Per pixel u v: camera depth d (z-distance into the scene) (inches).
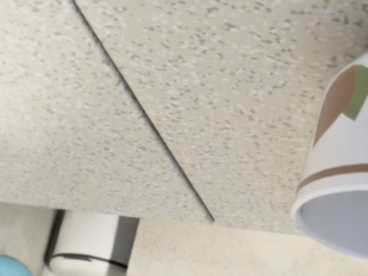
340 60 14.19
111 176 20.96
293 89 15.36
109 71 16.19
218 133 17.59
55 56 16.06
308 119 16.26
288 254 74.27
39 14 14.82
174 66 15.49
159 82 16.14
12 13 14.98
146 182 20.85
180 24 14.19
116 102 17.27
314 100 15.56
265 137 17.32
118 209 23.02
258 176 19.14
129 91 16.95
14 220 97.70
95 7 14.25
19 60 16.50
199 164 19.21
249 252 75.17
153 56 15.32
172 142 18.45
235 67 15.08
